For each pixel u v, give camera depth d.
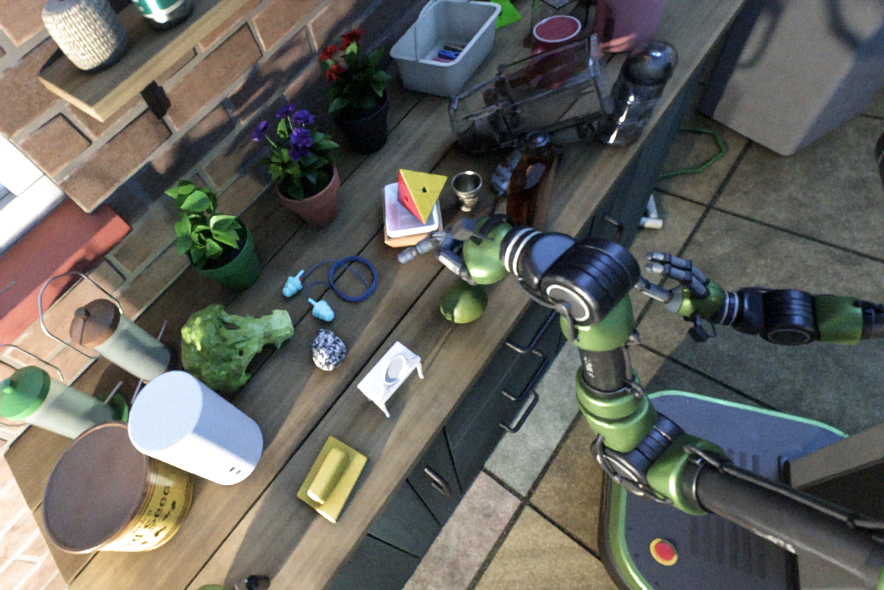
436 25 1.062
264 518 0.632
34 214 0.768
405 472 0.615
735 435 1.055
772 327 0.761
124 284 0.851
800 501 0.477
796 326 0.739
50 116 0.644
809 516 0.464
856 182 1.537
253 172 0.952
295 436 0.682
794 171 1.617
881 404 1.212
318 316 0.761
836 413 1.228
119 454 0.603
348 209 0.895
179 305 0.886
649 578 0.967
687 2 0.936
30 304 0.691
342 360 0.712
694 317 0.802
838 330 0.719
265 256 0.891
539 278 0.521
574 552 1.227
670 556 0.968
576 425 1.387
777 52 1.497
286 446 0.677
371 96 0.866
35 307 0.698
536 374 1.011
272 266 0.872
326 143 0.774
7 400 0.629
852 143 1.612
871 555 0.413
